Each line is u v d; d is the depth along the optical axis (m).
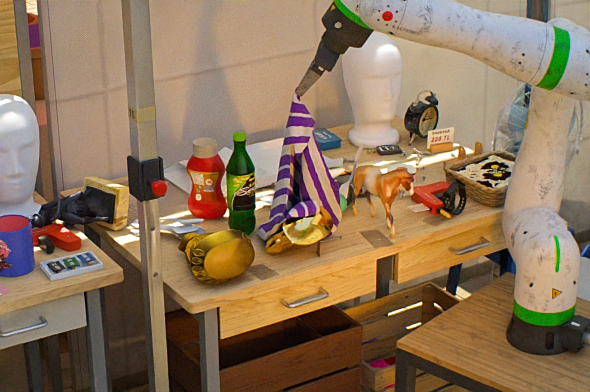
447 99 3.503
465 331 2.527
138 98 2.264
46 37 2.877
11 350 3.117
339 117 3.341
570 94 2.231
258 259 2.539
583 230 3.941
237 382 2.611
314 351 2.682
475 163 2.848
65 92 2.946
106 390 2.575
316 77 2.435
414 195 2.759
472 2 3.430
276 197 2.538
